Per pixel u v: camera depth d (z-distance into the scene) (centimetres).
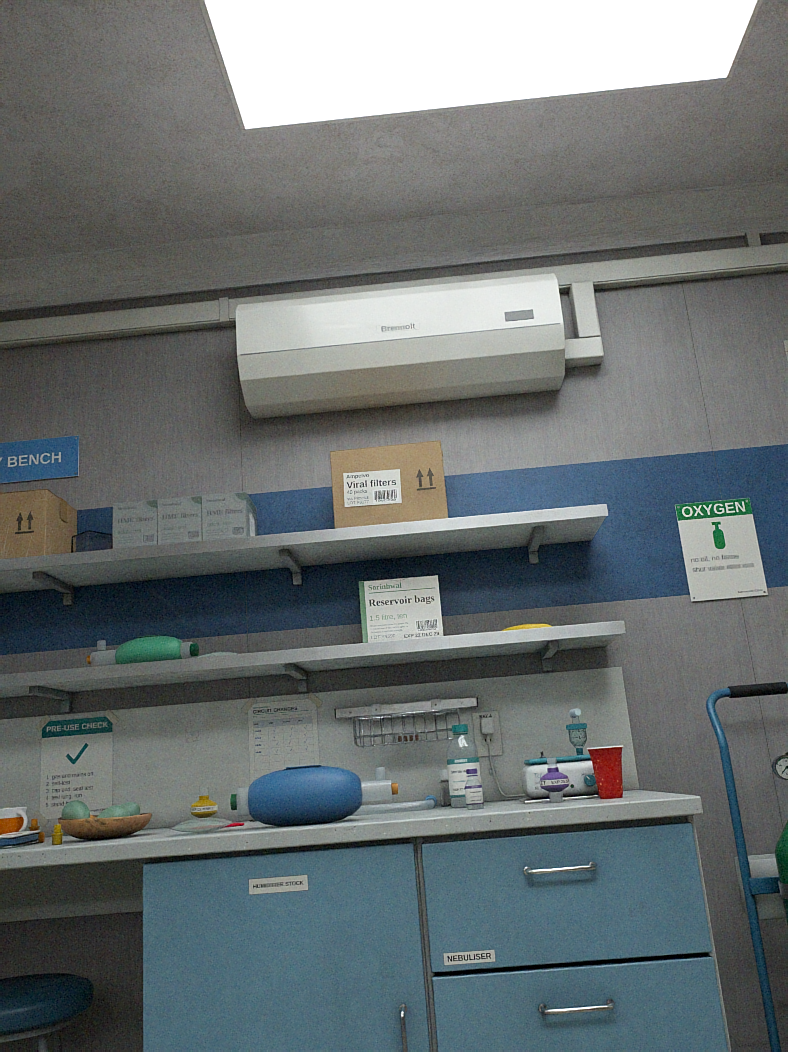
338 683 249.1
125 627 256.8
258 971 176.5
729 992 223.2
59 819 200.7
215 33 200.3
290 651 224.7
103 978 232.4
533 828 182.5
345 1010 173.8
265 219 268.9
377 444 267.2
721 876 230.4
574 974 173.2
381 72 215.3
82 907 234.5
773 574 250.2
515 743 241.5
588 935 174.8
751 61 222.4
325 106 224.7
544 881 177.9
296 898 179.7
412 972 174.9
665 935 174.1
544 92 226.0
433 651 228.5
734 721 240.3
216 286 283.2
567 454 263.0
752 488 257.1
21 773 246.9
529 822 179.0
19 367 280.9
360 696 247.2
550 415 266.5
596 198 271.8
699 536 253.7
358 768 242.1
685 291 274.7
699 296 274.0
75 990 198.1
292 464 267.1
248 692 249.9
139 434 272.5
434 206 269.3
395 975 174.9
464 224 276.7
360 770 241.9
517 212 273.5
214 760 244.9
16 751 248.6
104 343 281.5
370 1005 173.8
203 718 248.1
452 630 251.2
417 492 236.8
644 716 242.0
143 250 277.2
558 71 219.5
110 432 273.2
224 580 258.8
